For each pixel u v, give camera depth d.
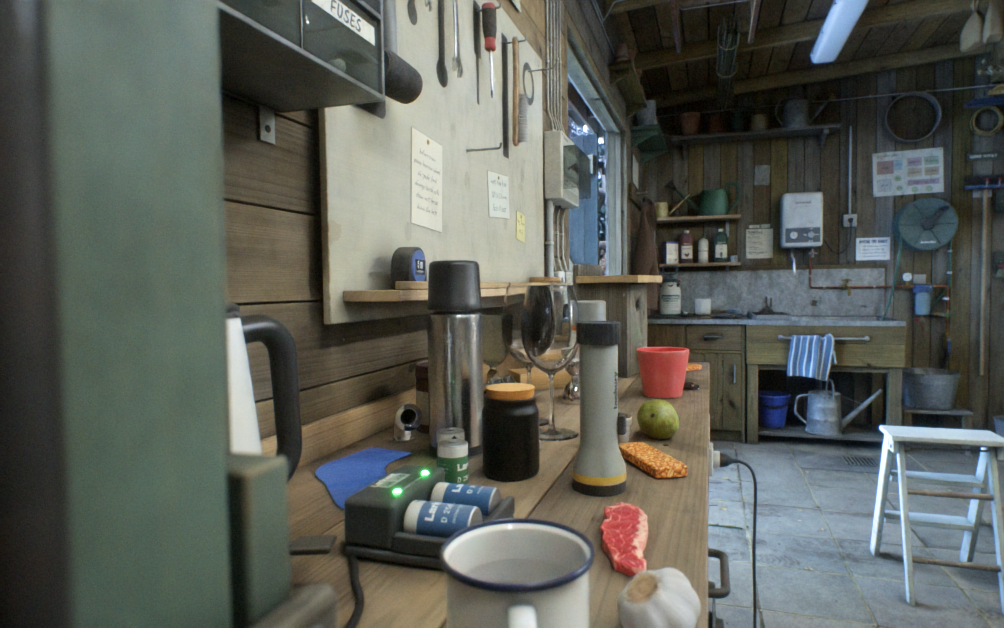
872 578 2.285
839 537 2.651
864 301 4.420
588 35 2.701
